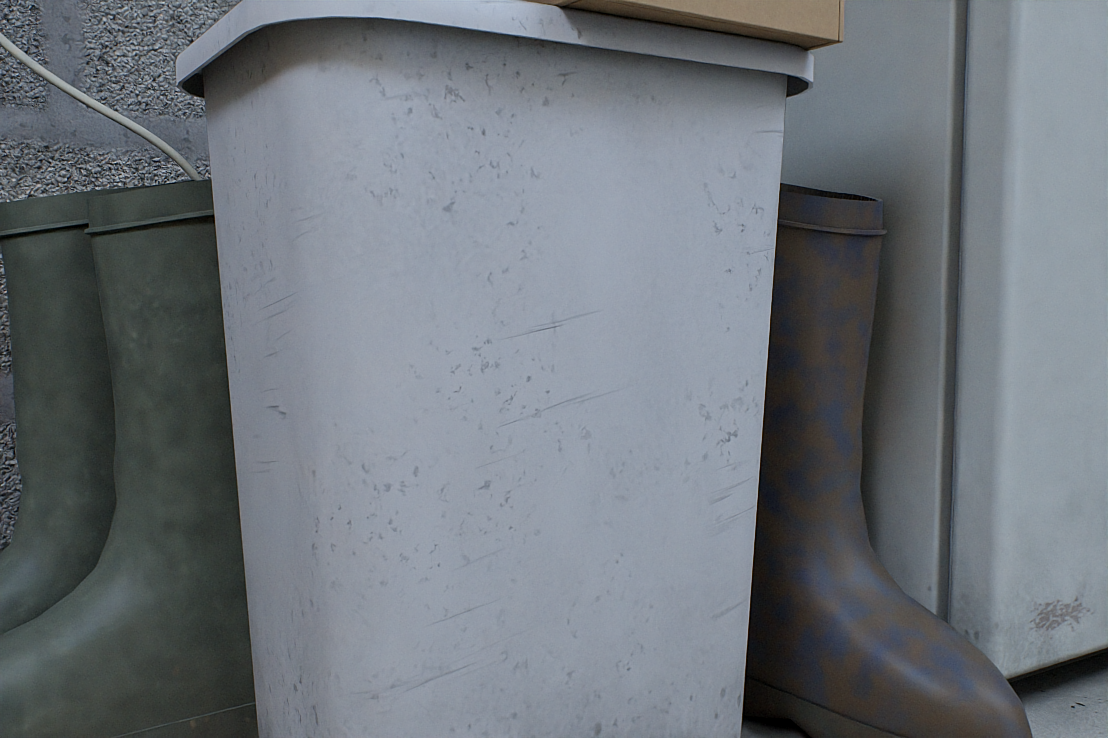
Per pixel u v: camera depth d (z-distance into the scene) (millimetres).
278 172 492
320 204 467
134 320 661
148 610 671
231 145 556
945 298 748
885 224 789
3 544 884
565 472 533
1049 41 704
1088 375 757
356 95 457
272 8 448
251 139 523
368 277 469
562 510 535
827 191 792
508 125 491
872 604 700
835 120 826
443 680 511
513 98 491
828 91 831
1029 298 714
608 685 566
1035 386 724
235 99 541
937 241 750
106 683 652
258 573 597
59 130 882
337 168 462
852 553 724
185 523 681
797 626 714
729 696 615
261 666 612
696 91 546
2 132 860
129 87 909
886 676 663
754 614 743
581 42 489
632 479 557
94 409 739
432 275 481
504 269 500
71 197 718
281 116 480
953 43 733
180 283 661
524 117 495
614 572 558
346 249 467
